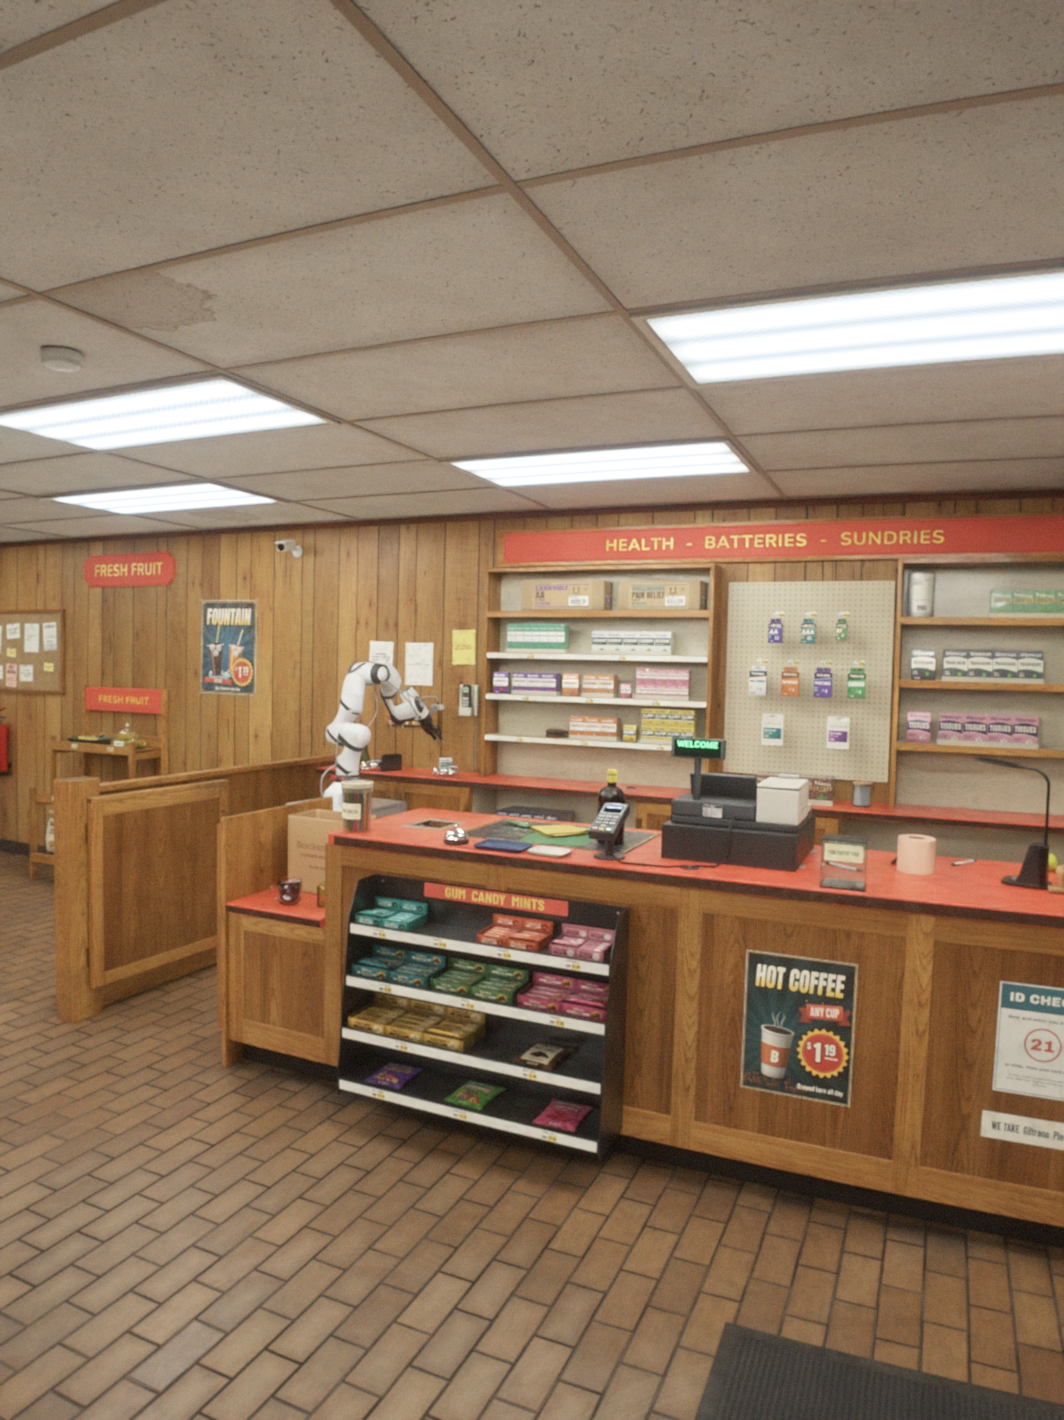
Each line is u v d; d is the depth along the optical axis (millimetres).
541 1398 1798
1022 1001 2265
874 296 1964
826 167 1468
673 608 4488
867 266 1833
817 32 1141
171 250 1829
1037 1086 2254
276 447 3565
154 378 2695
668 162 1474
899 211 1601
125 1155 2667
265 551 5684
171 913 4052
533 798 4981
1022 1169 2271
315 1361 1879
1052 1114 2241
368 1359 1892
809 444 3321
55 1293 2042
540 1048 2707
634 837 3136
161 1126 2851
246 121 1375
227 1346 1909
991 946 2288
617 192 1577
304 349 2427
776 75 1235
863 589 4257
